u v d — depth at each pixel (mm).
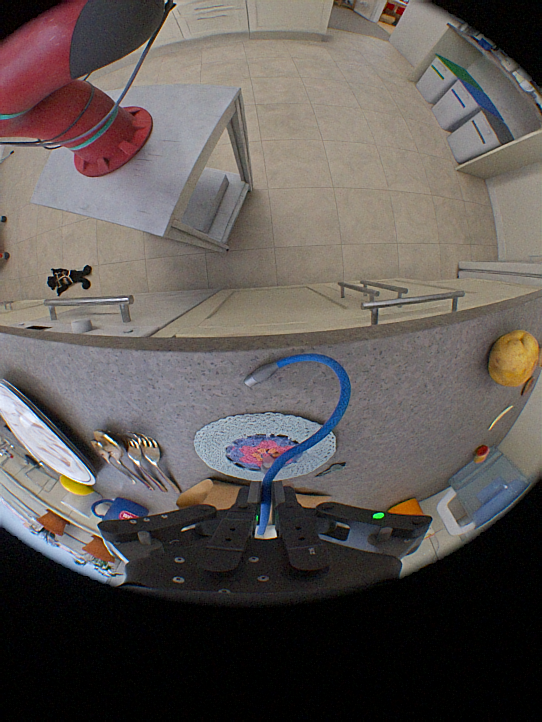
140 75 953
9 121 84
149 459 180
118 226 1090
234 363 167
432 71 511
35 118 134
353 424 167
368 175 968
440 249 975
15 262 1190
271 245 1048
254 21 582
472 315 156
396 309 350
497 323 144
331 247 1028
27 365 193
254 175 1014
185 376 172
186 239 474
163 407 178
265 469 160
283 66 893
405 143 913
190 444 182
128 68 942
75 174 358
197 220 810
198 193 798
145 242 1089
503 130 379
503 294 297
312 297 613
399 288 354
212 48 888
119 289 1129
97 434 183
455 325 150
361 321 311
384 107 885
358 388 163
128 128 305
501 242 873
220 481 182
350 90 888
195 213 808
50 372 188
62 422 201
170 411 178
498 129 390
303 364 163
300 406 168
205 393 172
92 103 195
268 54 878
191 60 918
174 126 334
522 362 88
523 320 138
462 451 166
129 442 191
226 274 1078
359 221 1002
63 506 172
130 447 187
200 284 1092
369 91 873
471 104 438
